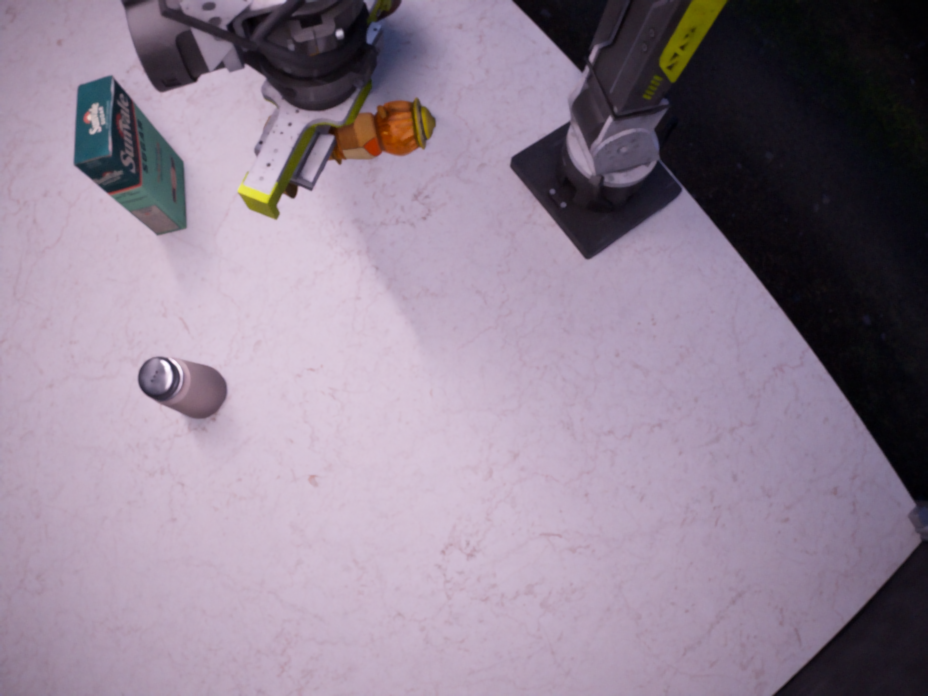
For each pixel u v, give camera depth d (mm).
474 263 631
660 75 409
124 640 539
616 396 608
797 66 1711
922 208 1630
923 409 1501
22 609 538
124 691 528
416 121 428
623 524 582
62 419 582
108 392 590
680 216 650
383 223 637
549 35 1689
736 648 559
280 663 544
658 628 562
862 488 595
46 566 550
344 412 596
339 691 540
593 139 506
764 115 1665
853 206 1618
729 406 609
